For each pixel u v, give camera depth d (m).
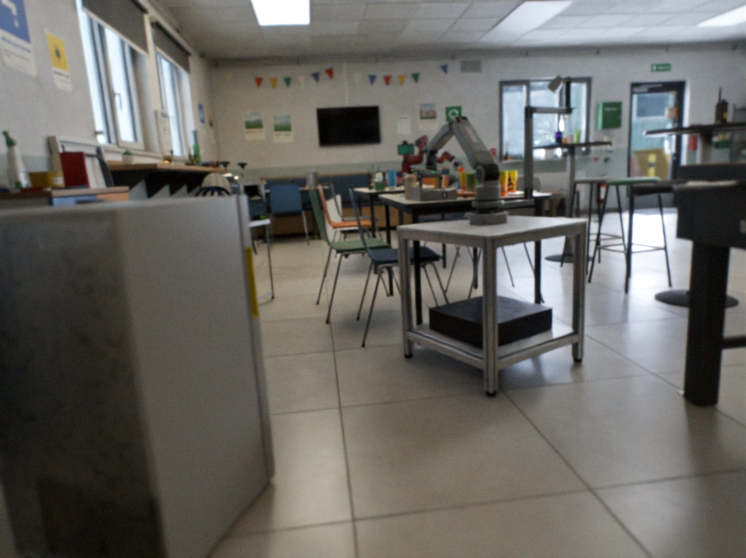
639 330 2.635
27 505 1.186
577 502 1.333
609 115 8.135
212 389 1.214
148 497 1.055
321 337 2.825
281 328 3.039
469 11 5.870
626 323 2.759
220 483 1.246
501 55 7.904
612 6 5.997
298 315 3.306
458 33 6.796
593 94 8.192
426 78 7.834
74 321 1.022
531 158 2.264
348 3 5.377
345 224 4.676
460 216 4.660
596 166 8.423
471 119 8.033
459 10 5.812
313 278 4.487
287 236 7.633
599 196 4.234
